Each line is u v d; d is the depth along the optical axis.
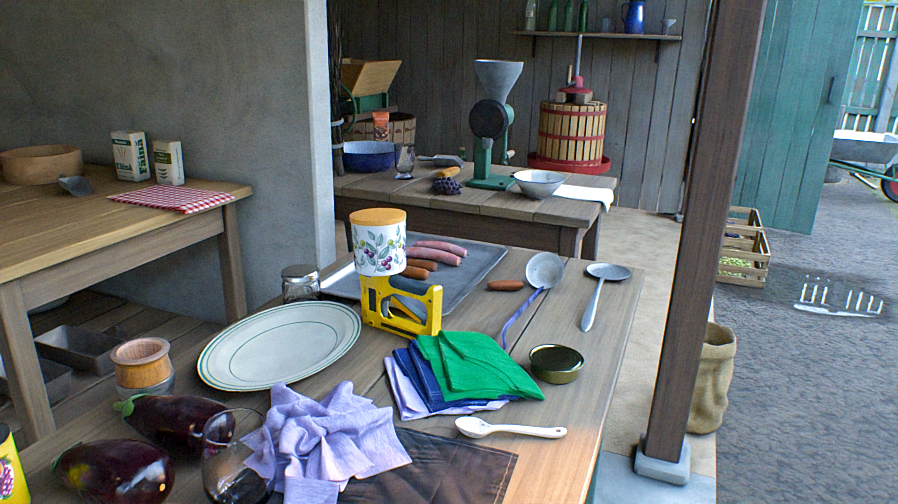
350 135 4.458
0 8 2.364
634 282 1.414
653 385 2.392
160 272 2.479
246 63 1.995
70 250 1.506
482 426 0.870
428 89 5.003
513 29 4.588
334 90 2.163
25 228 1.625
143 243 1.785
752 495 1.817
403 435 0.855
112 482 0.660
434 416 0.904
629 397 2.309
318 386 0.973
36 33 2.329
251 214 2.192
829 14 3.805
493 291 1.347
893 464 1.954
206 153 2.183
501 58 4.693
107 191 2.008
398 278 1.112
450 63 4.860
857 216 4.814
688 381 1.763
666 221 4.535
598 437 0.866
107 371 1.975
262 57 1.964
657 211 4.607
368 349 1.090
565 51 4.494
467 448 0.832
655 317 2.975
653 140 4.455
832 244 4.120
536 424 0.891
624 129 4.509
